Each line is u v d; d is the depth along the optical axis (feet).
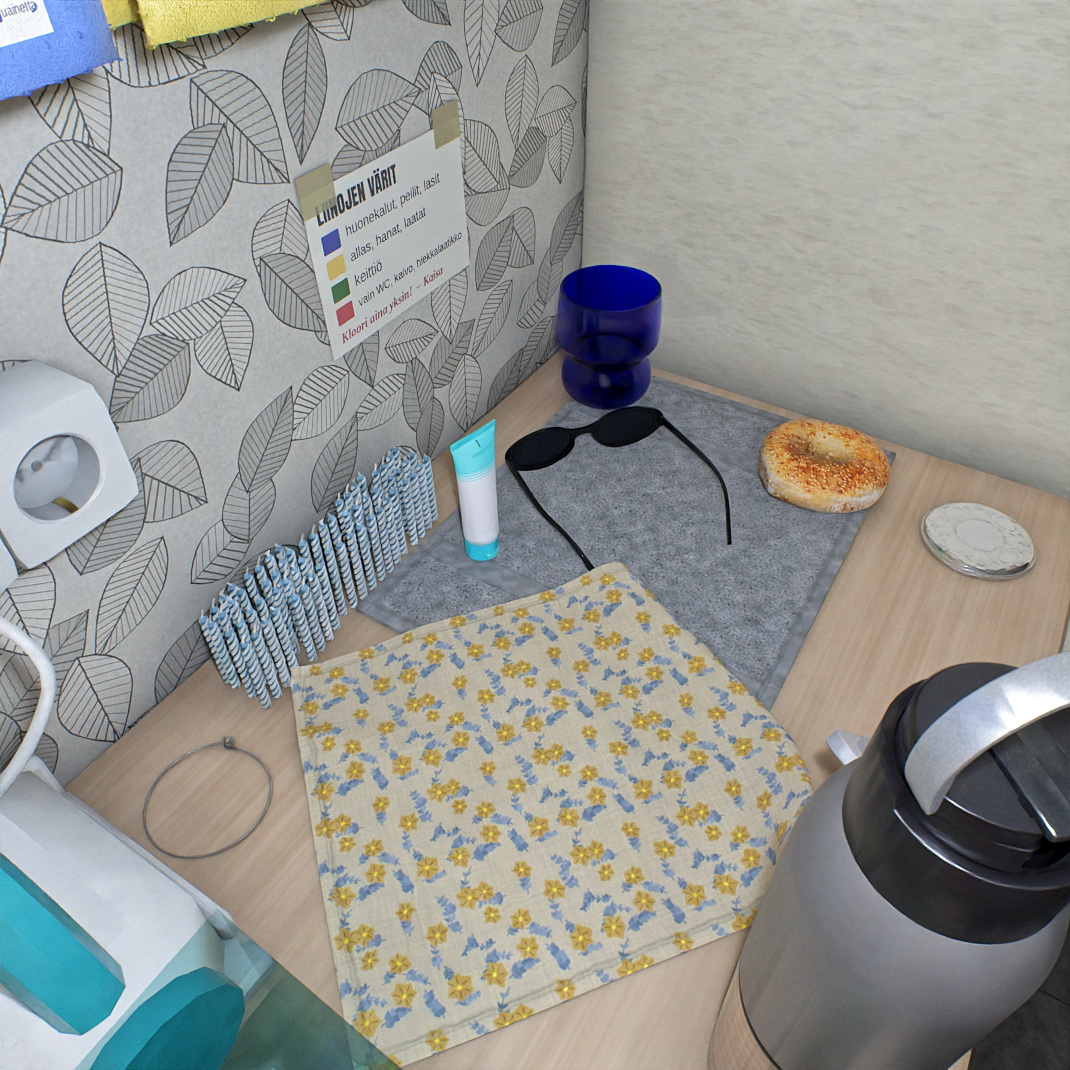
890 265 2.096
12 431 1.093
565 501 2.114
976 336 2.085
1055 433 2.121
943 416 2.255
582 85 2.225
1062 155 1.766
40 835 1.118
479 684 1.708
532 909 1.389
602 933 1.360
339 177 1.609
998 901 0.603
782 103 2.005
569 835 1.482
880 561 1.971
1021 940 0.652
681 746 1.595
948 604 1.872
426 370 2.092
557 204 2.340
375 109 1.624
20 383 1.168
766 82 1.996
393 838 1.481
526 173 2.152
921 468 2.219
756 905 1.385
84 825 1.180
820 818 0.756
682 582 1.909
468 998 1.290
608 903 1.395
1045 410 2.101
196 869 1.446
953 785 0.591
